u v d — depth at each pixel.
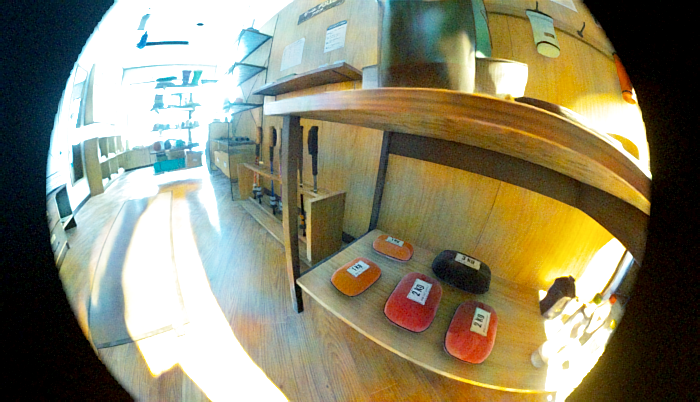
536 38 0.214
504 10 0.264
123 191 1.087
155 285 0.428
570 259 0.309
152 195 1.211
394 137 0.724
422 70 0.284
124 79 1.161
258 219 1.141
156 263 0.543
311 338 0.482
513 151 0.286
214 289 0.574
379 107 0.192
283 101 0.307
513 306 0.365
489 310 0.321
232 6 1.121
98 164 0.704
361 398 0.274
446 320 0.379
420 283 0.446
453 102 0.141
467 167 0.563
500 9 0.273
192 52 1.990
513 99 0.136
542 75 0.298
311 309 0.609
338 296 0.471
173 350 0.227
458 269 0.499
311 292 0.473
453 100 0.141
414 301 0.386
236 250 0.862
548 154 0.140
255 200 1.430
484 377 0.173
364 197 0.950
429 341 0.321
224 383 0.221
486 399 0.160
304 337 0.481
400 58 0.334
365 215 0.969
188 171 2.208
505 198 0.520
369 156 0.879
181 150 1.891
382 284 0.531
